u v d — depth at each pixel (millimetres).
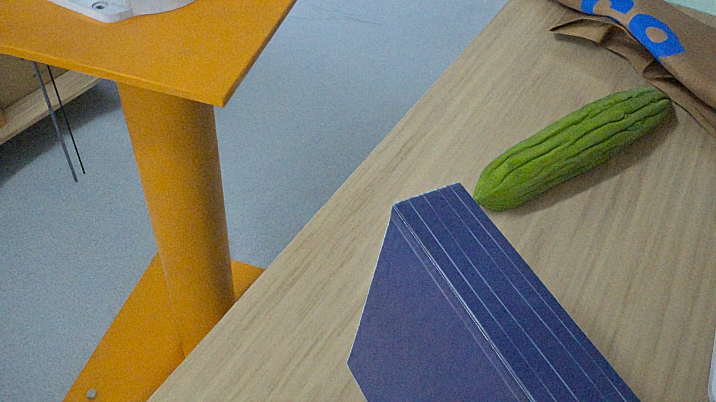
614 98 398
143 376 1288
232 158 1764
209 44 655
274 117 1900
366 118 1934
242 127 1857
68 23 659
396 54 2185
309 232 350
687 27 488
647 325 326
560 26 510
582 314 328
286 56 2121
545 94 458
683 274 352
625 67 491
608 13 484
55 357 1314
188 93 603
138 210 1606
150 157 861
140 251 1519
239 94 1961
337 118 1922
